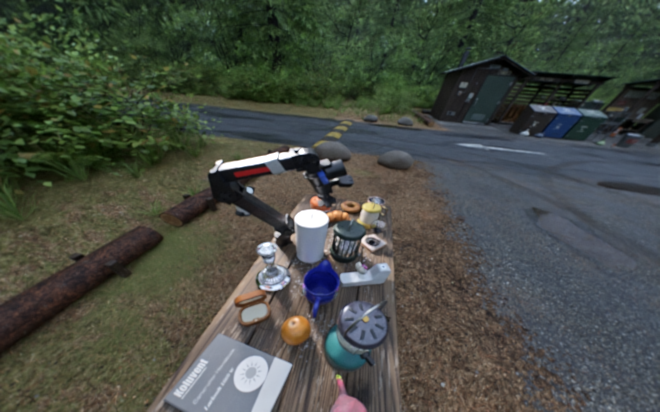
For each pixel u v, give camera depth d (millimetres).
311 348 482
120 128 2004
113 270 1125
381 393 421
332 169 561
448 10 12067
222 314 534
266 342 486
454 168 3357
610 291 1367
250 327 512
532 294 1298
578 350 1024
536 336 1069
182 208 1573
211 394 396
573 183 3162
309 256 675
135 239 1257
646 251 1784
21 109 1518
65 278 988
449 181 2848
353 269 697
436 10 12934
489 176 3150
